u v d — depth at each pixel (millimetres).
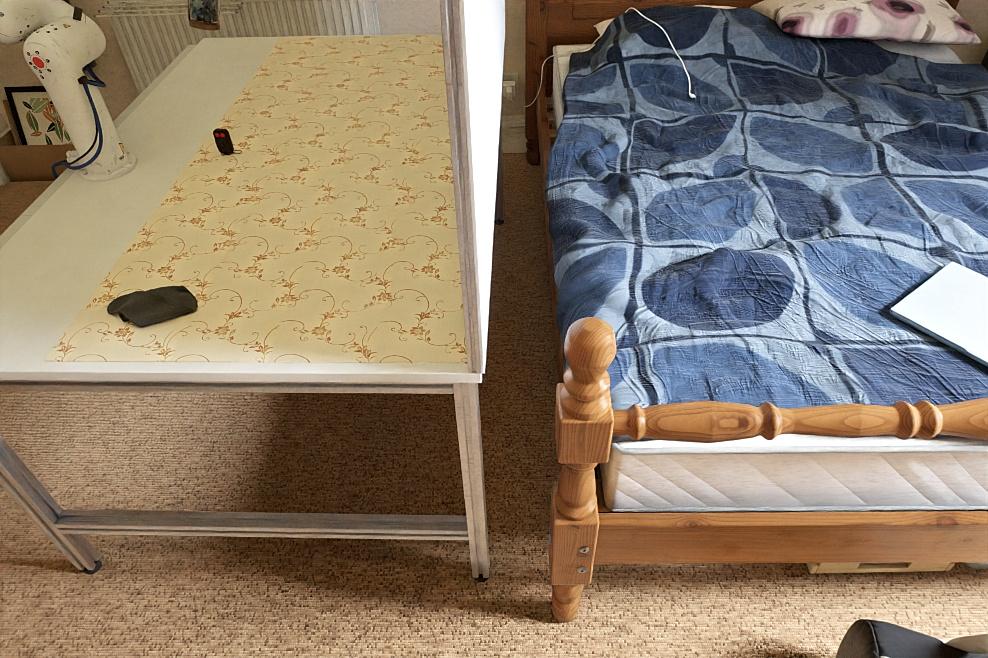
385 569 1571
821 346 1283
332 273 1252
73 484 1773
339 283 1229
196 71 1995
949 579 1512
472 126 793
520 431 1857
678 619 1465
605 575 1544
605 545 1261
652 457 1178
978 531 1211
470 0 760
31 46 1344
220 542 1635
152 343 1126
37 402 1991
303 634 1466
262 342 1120
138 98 1873
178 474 1786
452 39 715
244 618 1496
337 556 1599
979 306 1330
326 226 1367
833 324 1334
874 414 1008
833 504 1272
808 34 2142
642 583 1527
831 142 1873
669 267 1479
